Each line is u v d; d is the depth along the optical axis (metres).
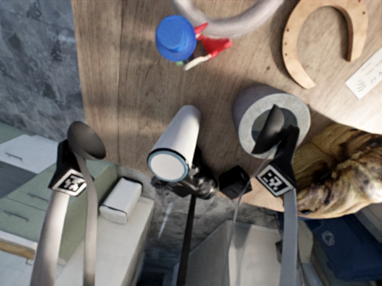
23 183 0.854
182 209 1.816
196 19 0.135
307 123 0.164
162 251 3.134
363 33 0.156
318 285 1.369
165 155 0.129
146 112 0.271
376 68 0.183
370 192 0.158
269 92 0.159
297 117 0.161
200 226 2.079
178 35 0.077
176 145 0.134
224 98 0.243
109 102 0.264
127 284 1.469
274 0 0.114
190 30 0.087
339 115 0.236
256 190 0.379
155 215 2.006
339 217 1.307
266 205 0.419
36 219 0.732
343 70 0.193
